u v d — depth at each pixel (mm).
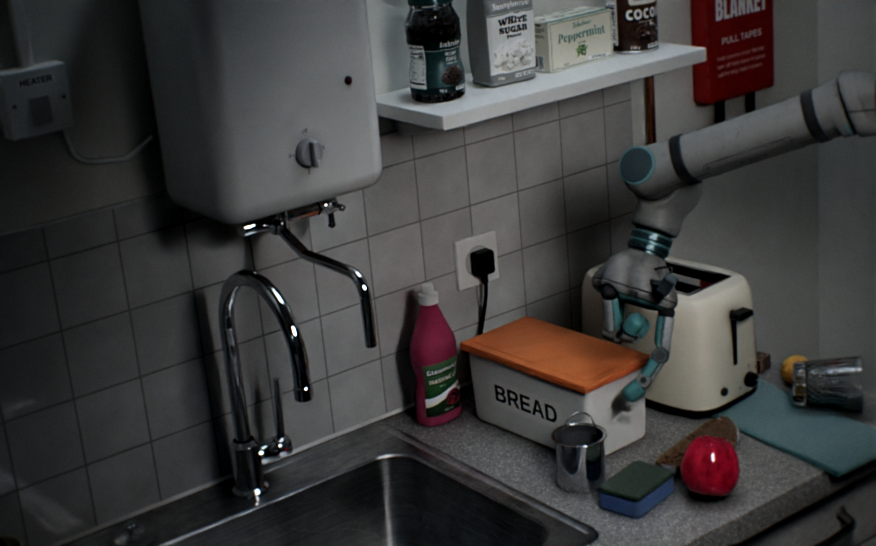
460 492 2096
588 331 2330
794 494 1995
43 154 1897
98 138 1939
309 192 1924
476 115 2060
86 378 1990
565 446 2006
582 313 2340
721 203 2721
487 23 2135
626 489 1960
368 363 2280
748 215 2775
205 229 2054
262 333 2148
